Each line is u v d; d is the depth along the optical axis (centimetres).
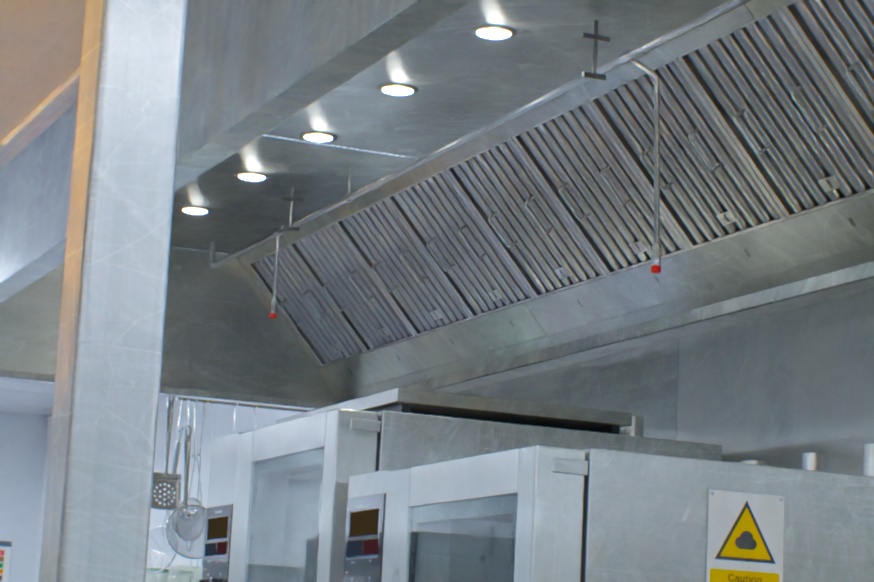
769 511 369.4
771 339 483.5
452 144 507.9
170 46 74.0
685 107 455.0
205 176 591.2
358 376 682.8
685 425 514.6
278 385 700.8
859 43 399.3
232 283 699.5
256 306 701.6
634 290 516.6
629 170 487.2
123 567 70.7
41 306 673.4
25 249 471.8
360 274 635.6
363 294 643.8
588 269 529.6
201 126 355.1
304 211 629.6
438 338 619.0
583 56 460.3
